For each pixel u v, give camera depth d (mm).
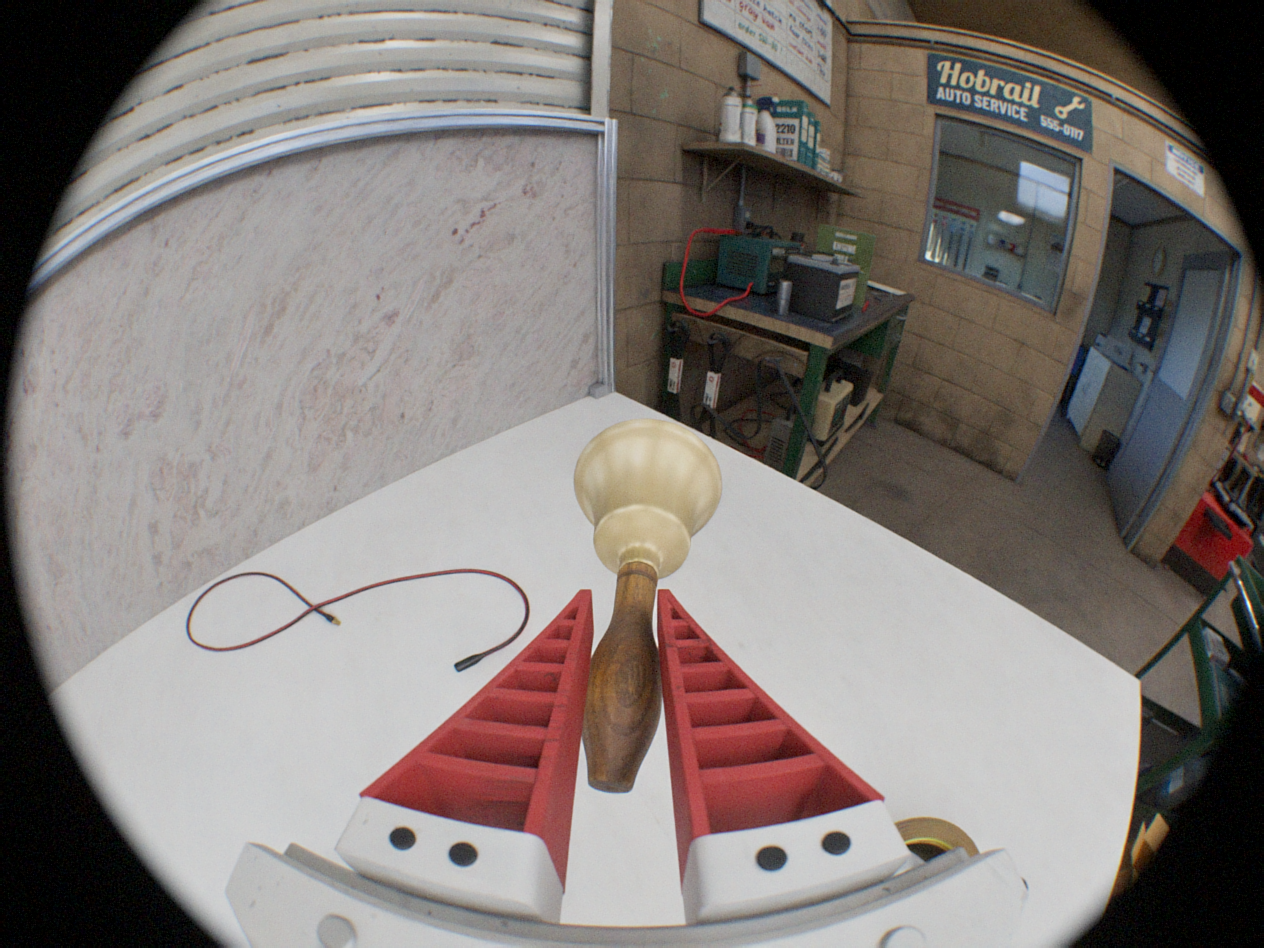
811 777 56
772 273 1265
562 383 868
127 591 267
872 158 1727
